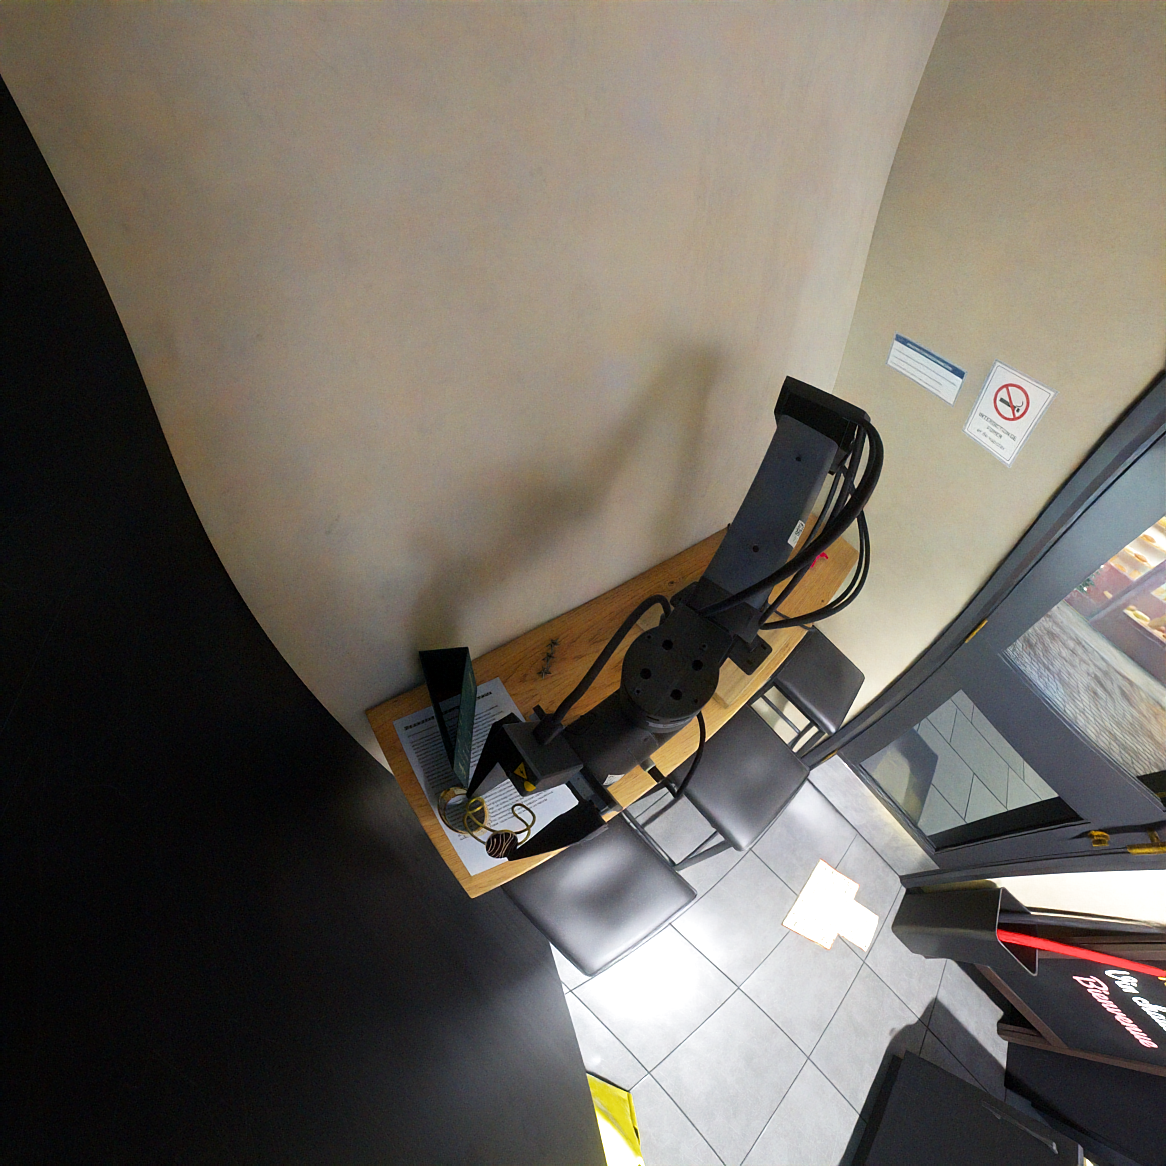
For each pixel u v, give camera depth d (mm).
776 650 587
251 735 174
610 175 203
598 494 502
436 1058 79
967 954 413
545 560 523
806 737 1315
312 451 247
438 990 141
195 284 104
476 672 546
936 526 668
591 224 240
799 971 680
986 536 529
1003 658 523
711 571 316
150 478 123
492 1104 71
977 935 401
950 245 320
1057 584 367
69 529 56
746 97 160
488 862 355
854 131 225
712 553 774
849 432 248
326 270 160
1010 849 457
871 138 244
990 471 473
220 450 187
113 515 84
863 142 246
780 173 254
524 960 414
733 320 425
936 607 721
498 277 242
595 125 156
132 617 88
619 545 613
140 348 100
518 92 116
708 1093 400
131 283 77
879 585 896
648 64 119
